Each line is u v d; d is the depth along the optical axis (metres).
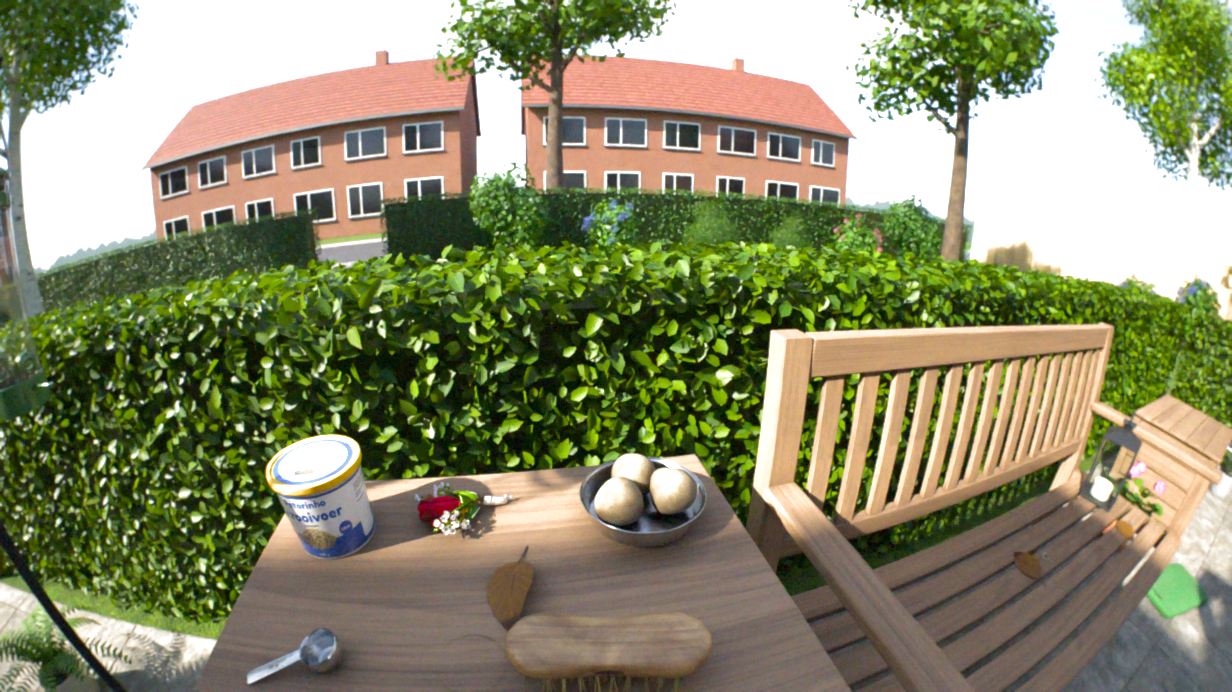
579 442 1.038
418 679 0.318
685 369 0.990
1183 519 0.587
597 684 0.328
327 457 0.449
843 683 0.307
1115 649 0.696
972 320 1.057
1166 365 1.707
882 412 1.088
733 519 0.532
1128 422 0.756
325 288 0.716
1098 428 1.667
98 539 0.793
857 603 0.473
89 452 0.719
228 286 0.766
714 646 0.362
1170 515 0.972
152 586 0.958
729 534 0.507
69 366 0.638
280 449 0.824
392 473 0.978
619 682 0.330
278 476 0.407
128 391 0.711
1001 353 0.771
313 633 0.322
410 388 0.815
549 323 0.922
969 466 0.861
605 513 0.483
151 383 0.739
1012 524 0.833
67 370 0.651
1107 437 0.794
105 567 0.895
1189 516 0.567
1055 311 1.135
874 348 0.684
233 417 0.759
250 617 0.340
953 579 0.719
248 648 0.306
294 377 0.774
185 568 0.889
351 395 0.812
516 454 1.019
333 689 0.291
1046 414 0.894
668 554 0.479
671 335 0.984
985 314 1.145
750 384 0.970
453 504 0.512
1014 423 0.863
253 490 0.828
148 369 0.677
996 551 0.764
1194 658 0.482
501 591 0.419
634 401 0.984
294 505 0.401
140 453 0.719
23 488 0.649
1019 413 0.855
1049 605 0.586
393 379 0.838
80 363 0.650
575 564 0.465
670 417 0.995
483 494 0.578
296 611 0.362
